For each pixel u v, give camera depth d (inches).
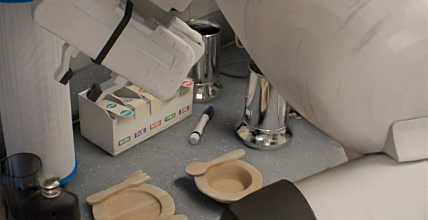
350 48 9.68
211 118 47.57
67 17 24.34
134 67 26.55
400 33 9.45
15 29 31.66
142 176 39.44
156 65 26.93
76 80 44.67
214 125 47.01
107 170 41.00
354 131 10.30
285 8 11.18
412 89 9.64
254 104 43.27
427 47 9.49
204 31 50.54
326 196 9.70
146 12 50.00
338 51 9.81
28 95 33.87
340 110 10.14
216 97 50.36
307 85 10.58
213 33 50.19
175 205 38.25
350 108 10.01
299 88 10.93
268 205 9.72
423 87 9.65
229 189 39.59
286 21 11.07
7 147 36.73
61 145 36.83
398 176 9.69
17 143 35.69
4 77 33.51
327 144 45.58
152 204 37.81
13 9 31.08
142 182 39.03
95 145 43.55
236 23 13.80
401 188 9.46
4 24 31.63
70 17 24.39
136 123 42.86
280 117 43.61
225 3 14.13
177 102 45.76
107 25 25.29
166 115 45.29
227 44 60.25
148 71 26.90
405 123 9.90
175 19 27.20
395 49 9.47
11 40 32.02
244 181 39.97
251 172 39.80
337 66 9.85
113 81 27.31
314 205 9.59
